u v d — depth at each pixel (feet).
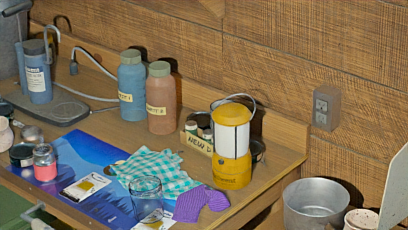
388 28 6.540
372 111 6.977
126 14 8.571
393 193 5.964
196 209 6.870
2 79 9.022
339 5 6.767
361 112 7.060
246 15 7.490
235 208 6.929
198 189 7.085
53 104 8.334
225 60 7.894
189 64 8.247
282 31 7.287
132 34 8.636
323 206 7.178
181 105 8.434
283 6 7.164
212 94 8.083
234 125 6.809
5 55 8.863
